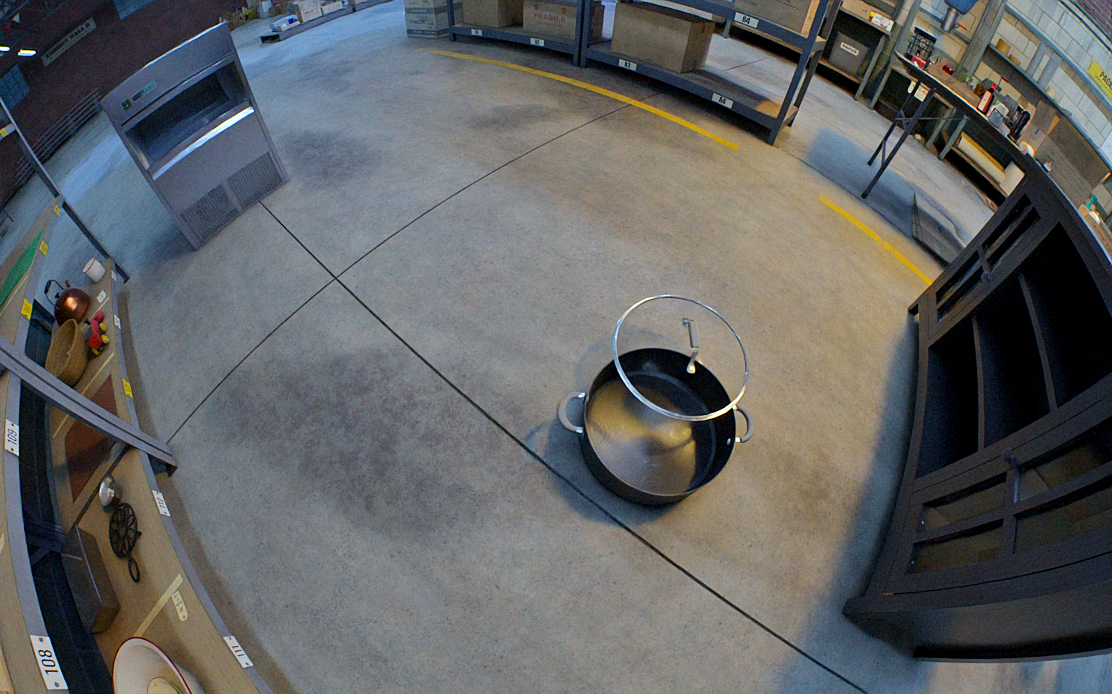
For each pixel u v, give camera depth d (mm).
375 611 627
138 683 309
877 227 1306
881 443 821
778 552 701
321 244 1083
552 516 739
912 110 2394
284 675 530
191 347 889
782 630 618
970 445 689
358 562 671
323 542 682
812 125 1802
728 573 684
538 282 1014
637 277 1037
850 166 1580
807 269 1109
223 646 430
